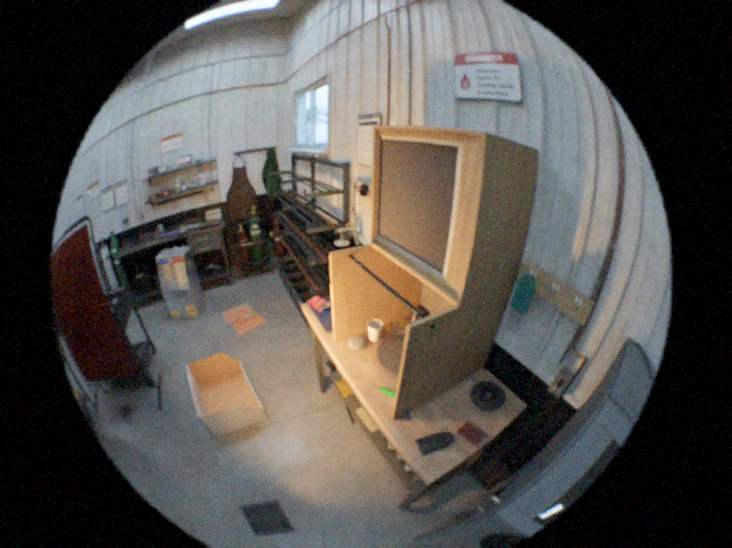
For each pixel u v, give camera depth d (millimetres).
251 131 3311
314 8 1759
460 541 842
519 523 283
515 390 1043
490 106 840
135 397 1651
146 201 2755
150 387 1824
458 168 728
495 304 964
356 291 1321
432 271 953
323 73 2016
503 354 1116
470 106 928
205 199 3430
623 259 516
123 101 1666
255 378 2198
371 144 1647
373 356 1315
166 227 3261
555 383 786
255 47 2551
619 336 546
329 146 2258
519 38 497
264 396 2034
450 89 979
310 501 1242
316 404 2012
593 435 308
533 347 952
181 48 1792
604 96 305
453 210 797
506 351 1096
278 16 2238
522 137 773
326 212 2388
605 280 599
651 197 304
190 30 1426
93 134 1470
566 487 265
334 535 997
